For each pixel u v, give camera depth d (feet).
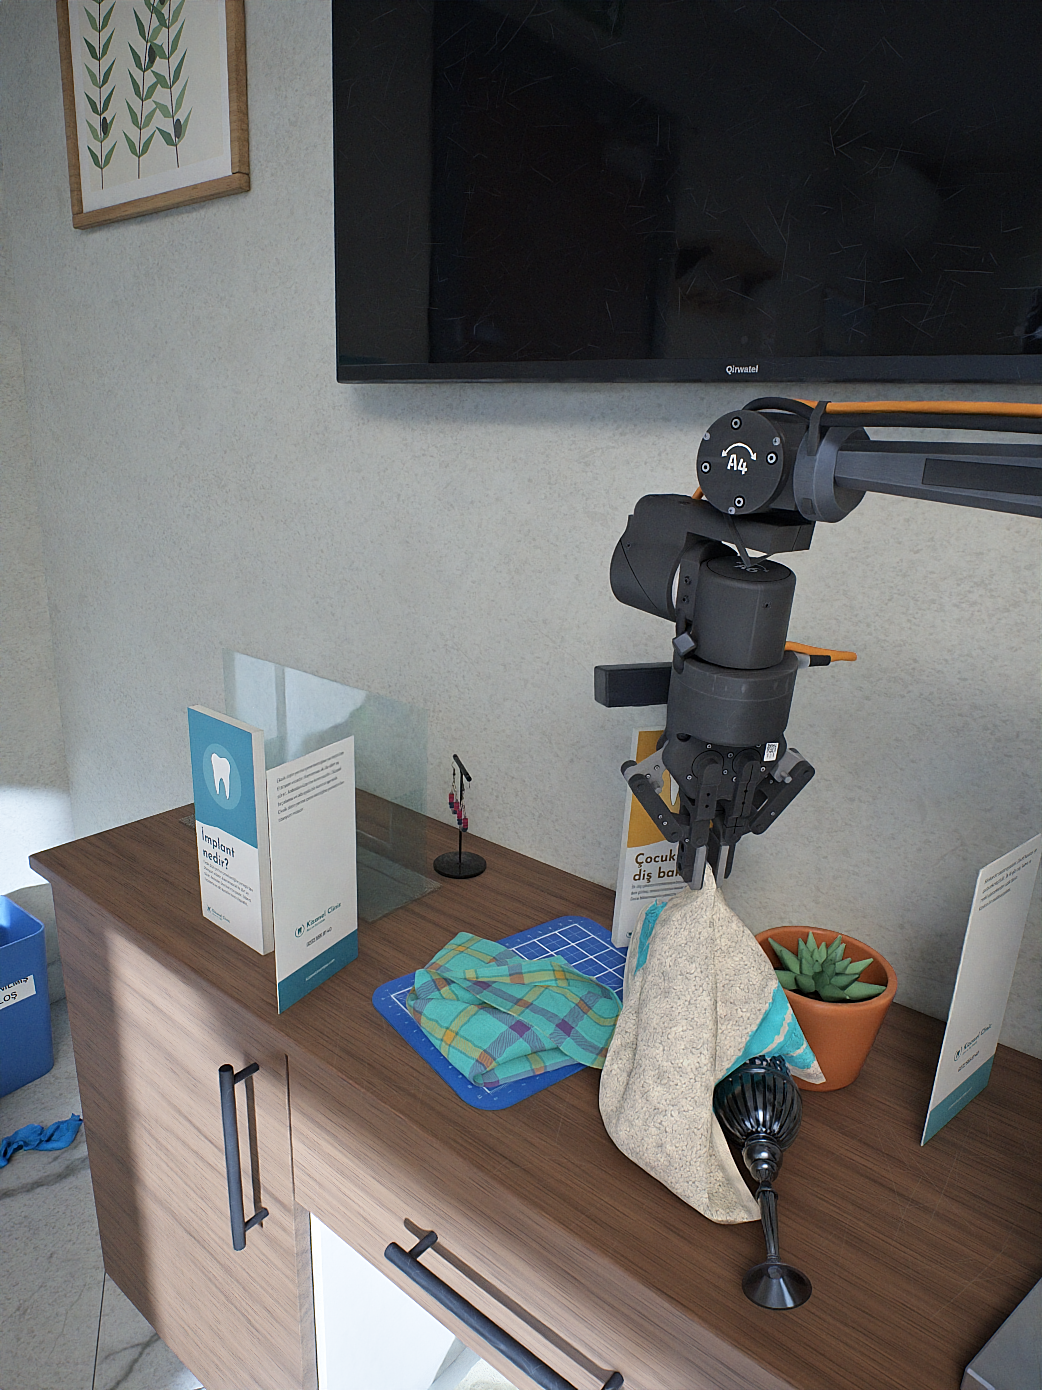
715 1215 1.744
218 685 4.500
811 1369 1.494
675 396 2.627
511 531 3.117
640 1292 1.653
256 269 3.690
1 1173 4.687
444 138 2.712
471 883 3.088
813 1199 1.841
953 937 2.427
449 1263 2.110
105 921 2.849
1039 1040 2.336
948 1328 1.571
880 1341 1.545
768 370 2.235
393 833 3.444
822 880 2.640
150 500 4.562
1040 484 1.274
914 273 1.981
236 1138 2.477
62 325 4.783
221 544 4.239
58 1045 5.679
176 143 3.819
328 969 2.516
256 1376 2.965
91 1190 4.613
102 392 4.654
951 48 1.847
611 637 2.942
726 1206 1.781
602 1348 1.827
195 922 2.779
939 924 2.445
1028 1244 1.745
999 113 1.818
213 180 3.661
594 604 2.958
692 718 1.769
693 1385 1.683
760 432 1.551
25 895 5.832
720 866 1.994
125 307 4.362
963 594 2.241
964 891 2.385
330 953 2.511
